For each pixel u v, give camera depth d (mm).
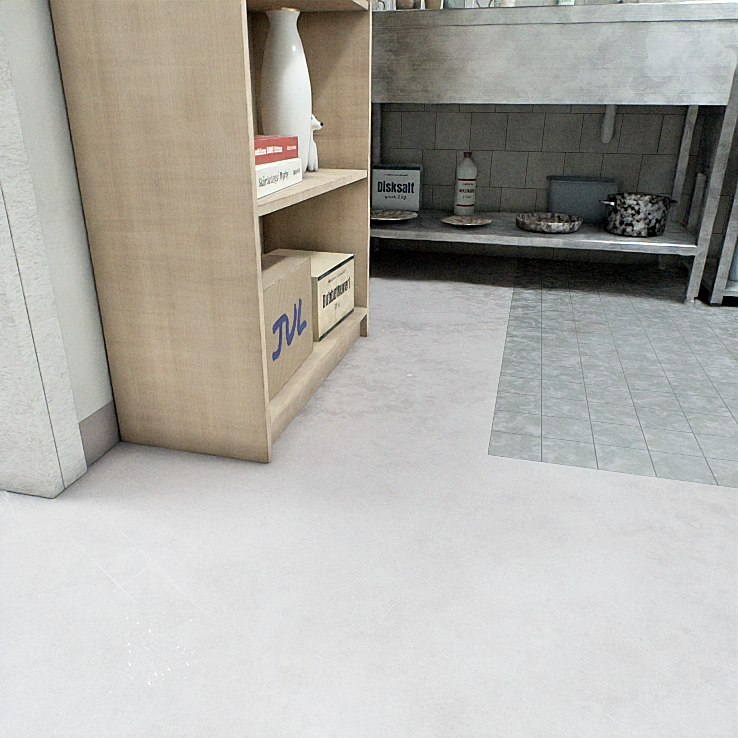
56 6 926
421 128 2682
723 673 724
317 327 1476
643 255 2648
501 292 2243
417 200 2604
